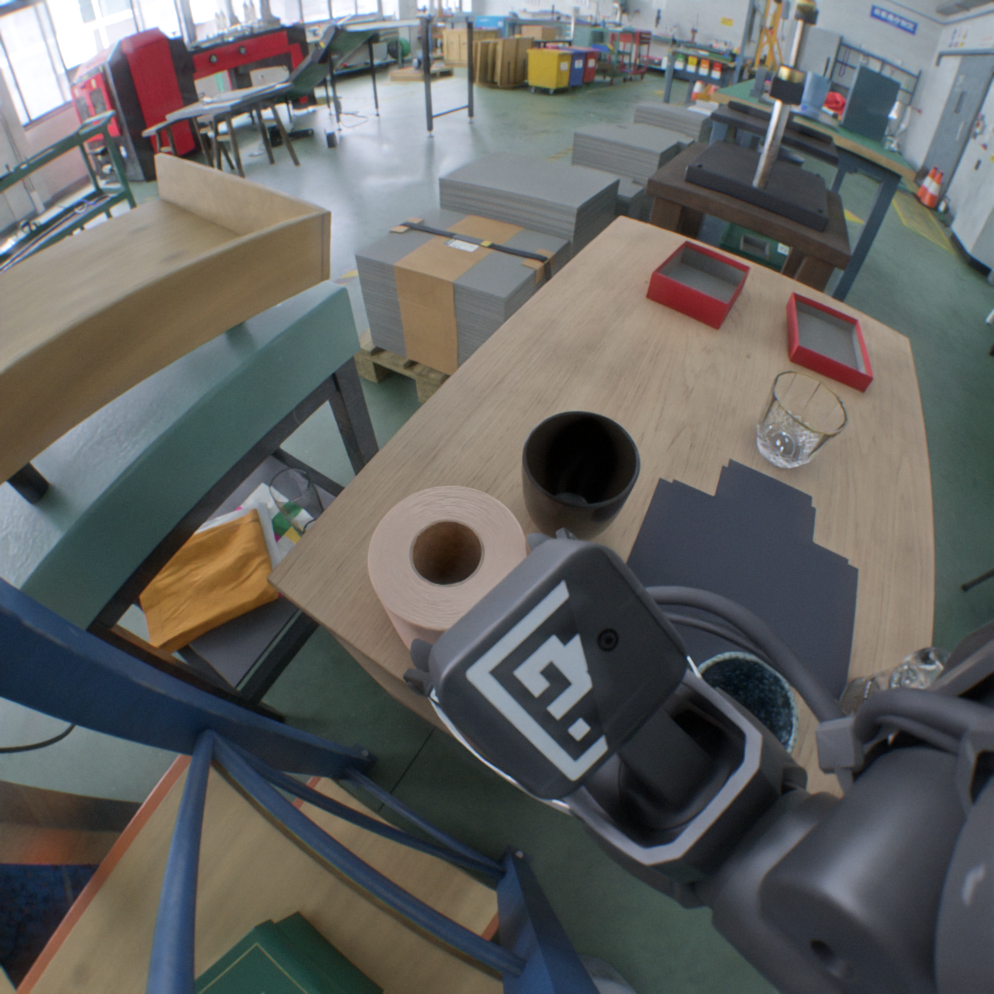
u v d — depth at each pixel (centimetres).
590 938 63.6
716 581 39.8
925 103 428.1
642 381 54.8
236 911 28.2
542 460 41.6
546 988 18.6
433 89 469.0
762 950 6.1
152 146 307.7
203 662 76.3
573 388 53.8
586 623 10.2
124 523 38.4
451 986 26.0
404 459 47.7
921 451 49.6
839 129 106.8
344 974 24.2
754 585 39.5
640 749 10.2
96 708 22.0
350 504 44.5
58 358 26.7
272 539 88.7
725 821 8.0
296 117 410.4
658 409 52.1
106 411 41.5
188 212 54.6
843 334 63.6
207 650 76.7
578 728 10.0
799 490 45.7
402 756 84.4
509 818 77.8
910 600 37.7
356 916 29.3
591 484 43.2
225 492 51.7
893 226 278.9
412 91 464.9
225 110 217.2
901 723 5.7
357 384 65.0
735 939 7.0
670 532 42.8
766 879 6.2
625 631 10.4
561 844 74.7
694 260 71.0
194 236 50.4
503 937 35.2
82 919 24.0
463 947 25.0
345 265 189.5
